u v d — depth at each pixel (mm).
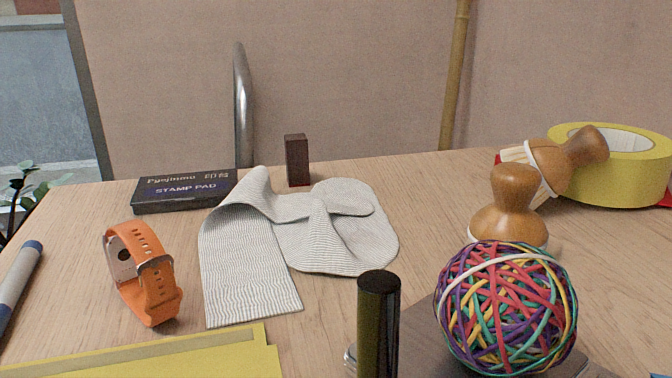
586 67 691
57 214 505
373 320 166
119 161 1025
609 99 654
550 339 241
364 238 441
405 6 1007
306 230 455
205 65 979
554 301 235
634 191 470
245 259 415
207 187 521
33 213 508
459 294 251
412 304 361
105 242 355
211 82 995
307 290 379
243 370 262
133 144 1016
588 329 333
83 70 999
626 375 296
